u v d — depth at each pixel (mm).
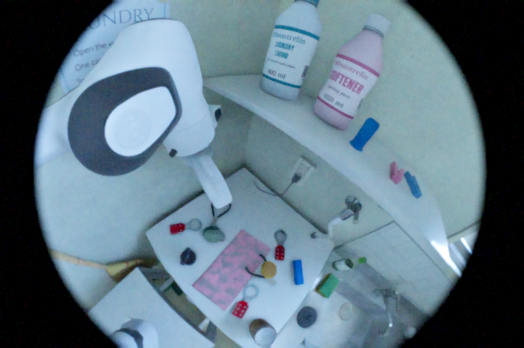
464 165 142
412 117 212
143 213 413
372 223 413
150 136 100
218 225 509
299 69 223
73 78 87
